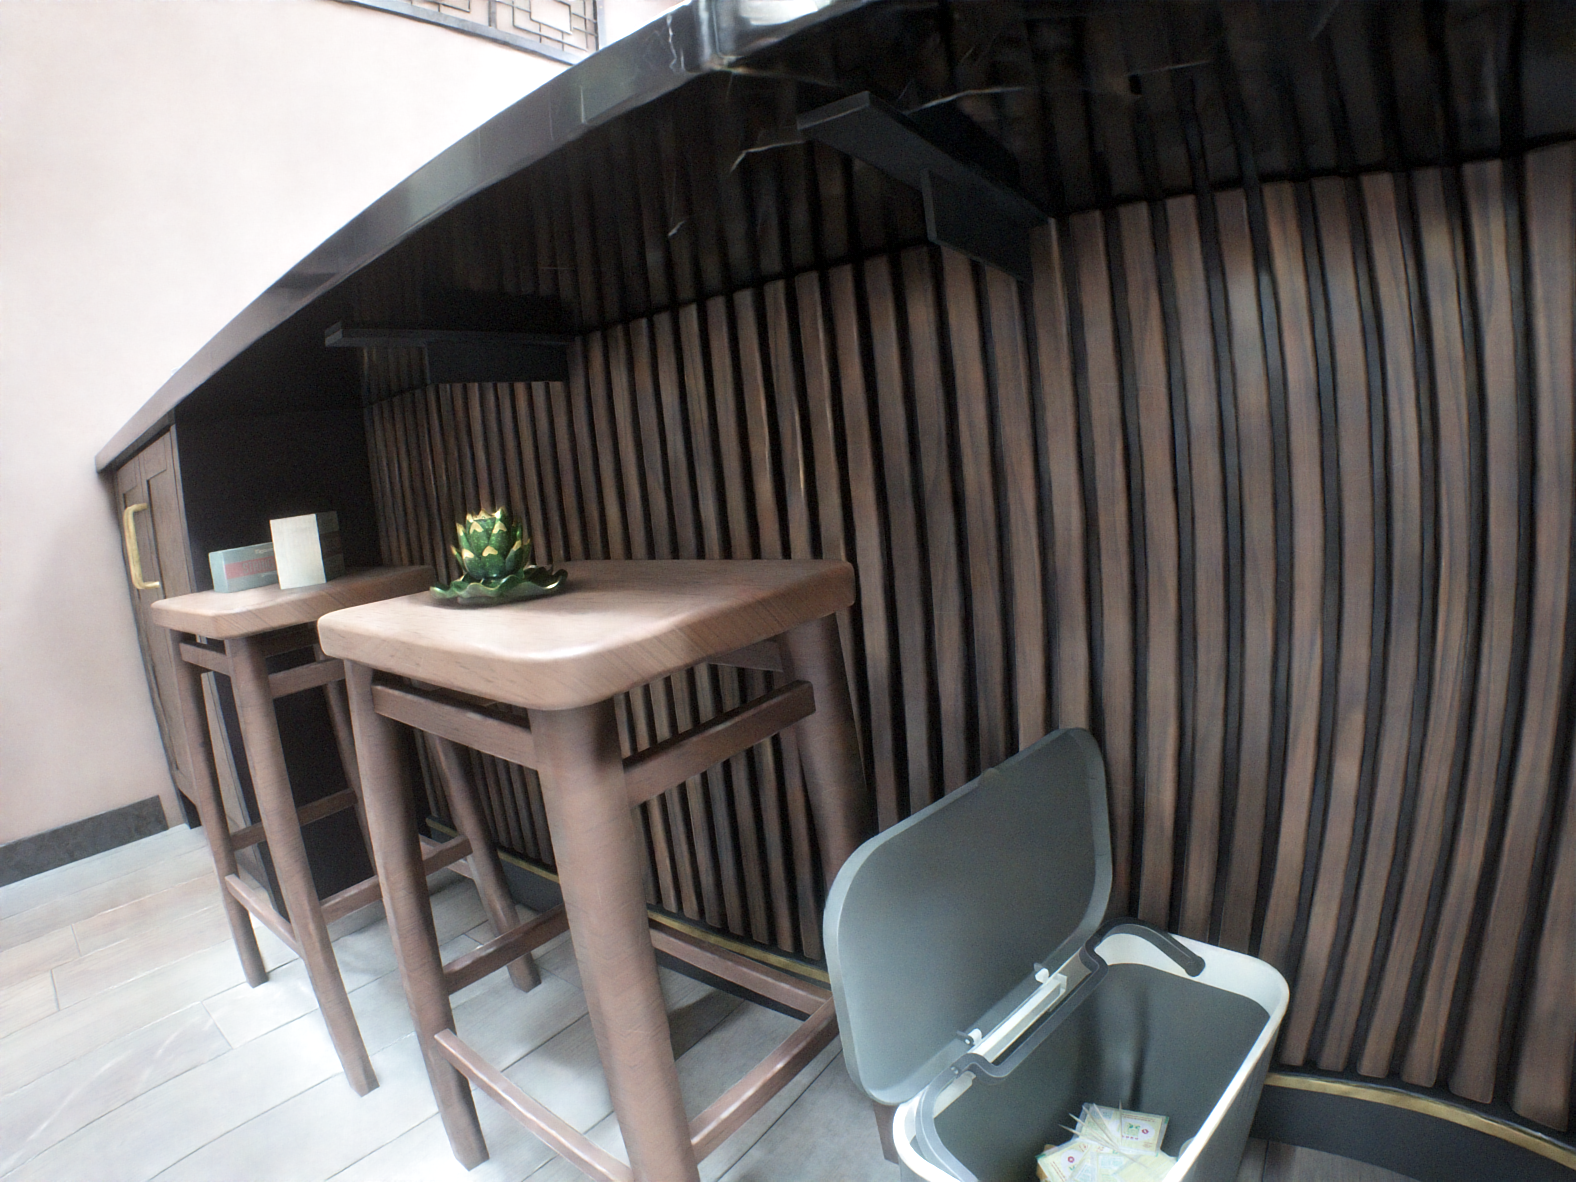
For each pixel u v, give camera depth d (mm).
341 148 1777
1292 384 474
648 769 426
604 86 328
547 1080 765
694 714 870
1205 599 535
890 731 717
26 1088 679
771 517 754
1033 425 599
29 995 835
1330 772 495
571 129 345
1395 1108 468
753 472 757
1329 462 481
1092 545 596
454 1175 615
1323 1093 504
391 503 1194
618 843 397
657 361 807
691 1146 415
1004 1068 435
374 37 1806
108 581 1373
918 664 687
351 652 507
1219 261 500
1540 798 399
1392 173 412
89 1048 739
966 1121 481
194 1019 819
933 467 647
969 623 670
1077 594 593
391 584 818
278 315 577
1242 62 286
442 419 1076
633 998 395
